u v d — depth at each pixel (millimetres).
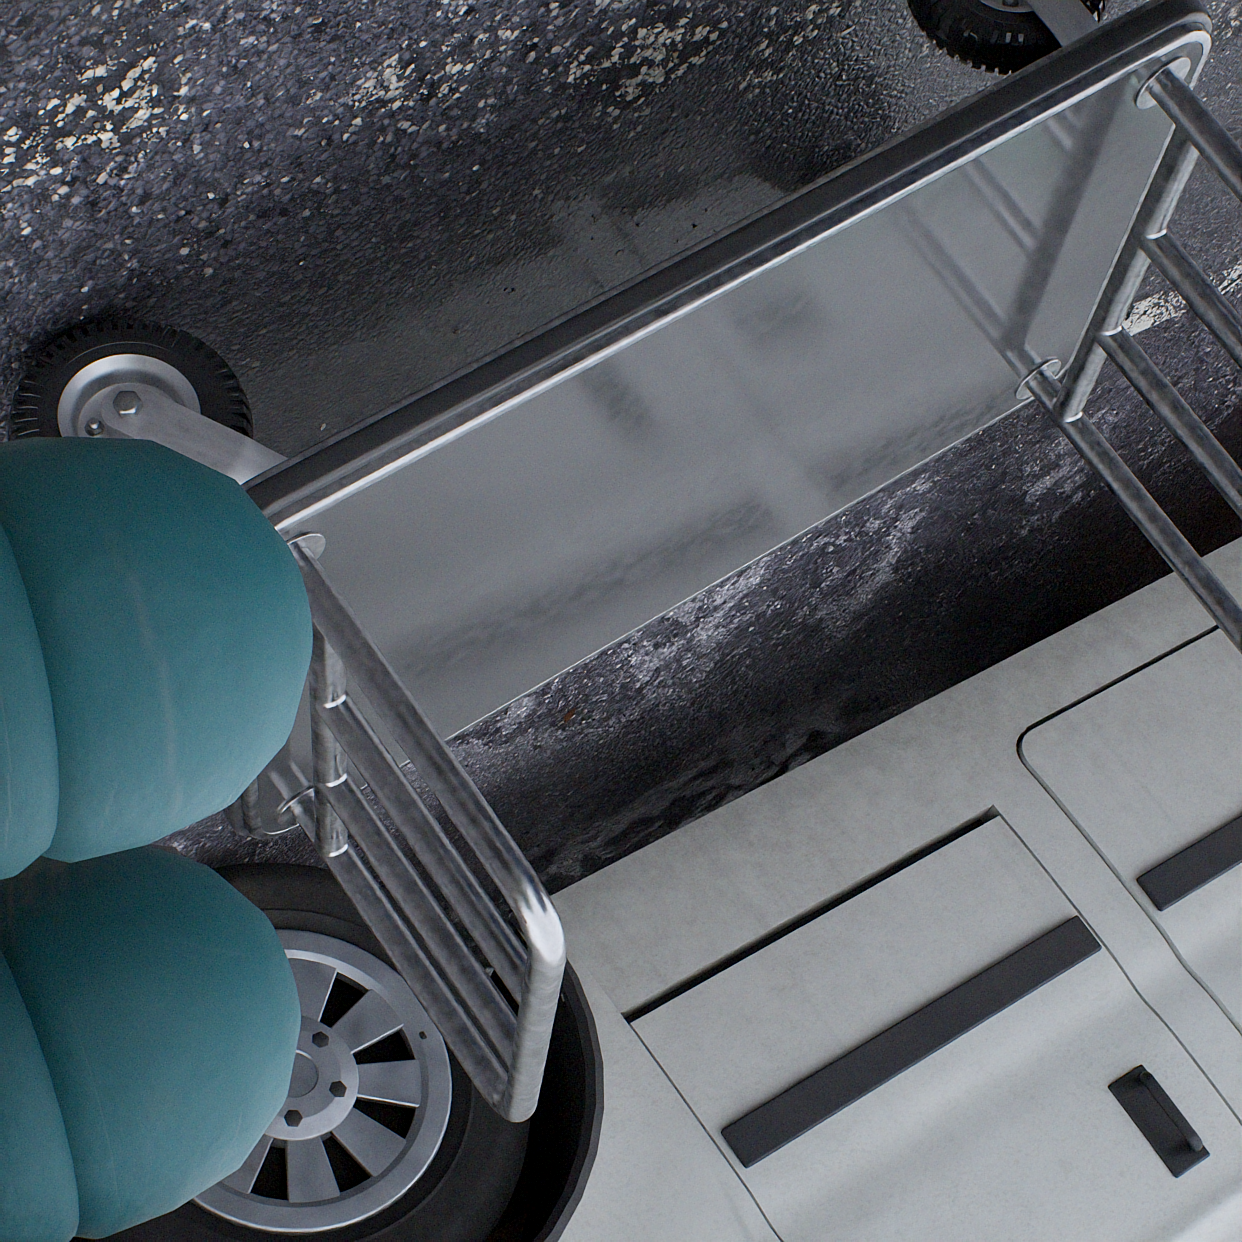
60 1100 95
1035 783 4038
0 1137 94
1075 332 3052
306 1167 3390
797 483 2898
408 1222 3389
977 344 2891
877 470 3020
